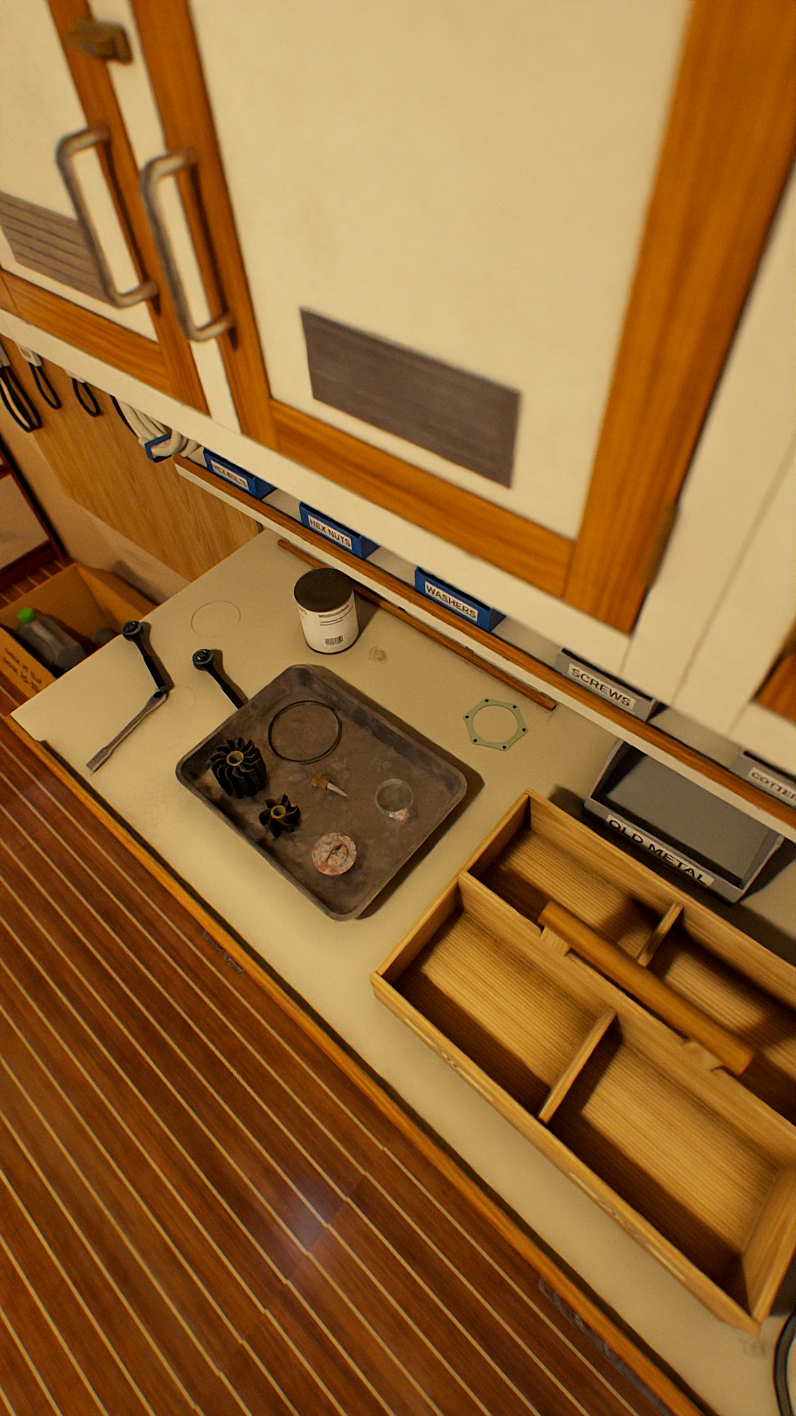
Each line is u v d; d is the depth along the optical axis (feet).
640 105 0.766
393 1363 4.022
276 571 3.826
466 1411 3.888
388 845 2.811
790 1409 1.806
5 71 1.494
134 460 5.018
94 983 5.406
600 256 0.900
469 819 2.863
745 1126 2.064
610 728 2.329
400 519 1.556
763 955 2.222
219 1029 5.155
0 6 1.370
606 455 1.075
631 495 1.092
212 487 3.208
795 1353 1.867
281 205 1.211
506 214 0.949
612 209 0.854
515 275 0.998
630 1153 2.129
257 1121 4.787
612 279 0.909
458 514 1.405
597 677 2.282
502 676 3.262
